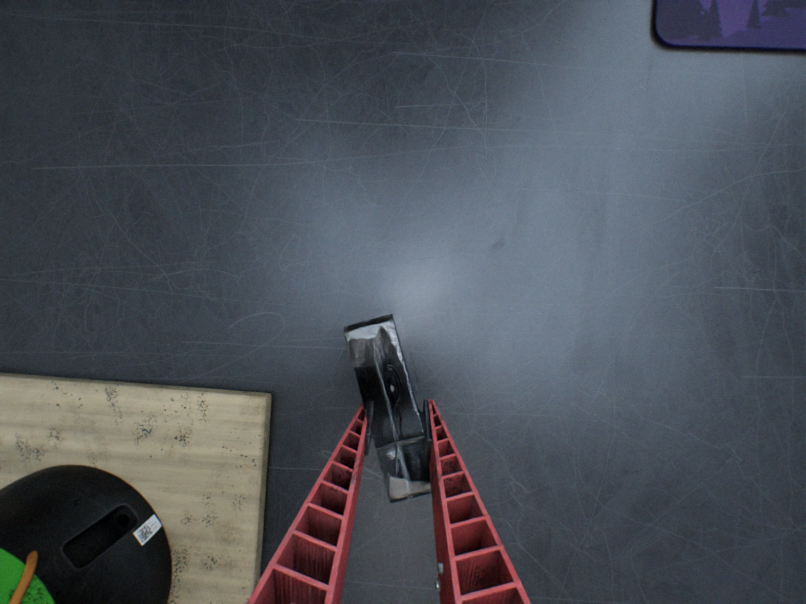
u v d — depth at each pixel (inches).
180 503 9.72
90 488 9.15
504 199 9.91
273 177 10.20
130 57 10.41
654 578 9.69
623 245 9.76
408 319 10.01
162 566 9.38
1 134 10.57
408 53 10.05
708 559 9.63
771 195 9.60
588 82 9.83
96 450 9.83
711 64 9.68
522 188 9.89
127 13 10.42
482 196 9.94
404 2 10.06
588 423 9.78
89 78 10.46
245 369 10.21
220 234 10.26
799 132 9.57
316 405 10.12
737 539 9.60
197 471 9.71
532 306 9.86
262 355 10.19
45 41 10.53
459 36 9.99
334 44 10.14
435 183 10.00
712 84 9.68
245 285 10.23
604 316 9.78
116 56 10.43
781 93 9.60
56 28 10.51
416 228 10.02
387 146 10.06
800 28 9.46
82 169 10.46
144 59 10.39
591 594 9.76
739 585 9.59
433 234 9.99
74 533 8.22
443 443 5.47
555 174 9.85
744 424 9.60
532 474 9.84
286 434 10.15
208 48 10.31
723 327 9.64
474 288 9.94
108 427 9.82
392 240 10.04
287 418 10.15
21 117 10.55
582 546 9.77
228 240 10.25
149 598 9.00
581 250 9.81
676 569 9.66
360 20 10.11
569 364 9.81
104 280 10.41
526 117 9.90
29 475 9.49
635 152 9.76
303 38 10.18
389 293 10.04
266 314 10.19
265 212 10.21
